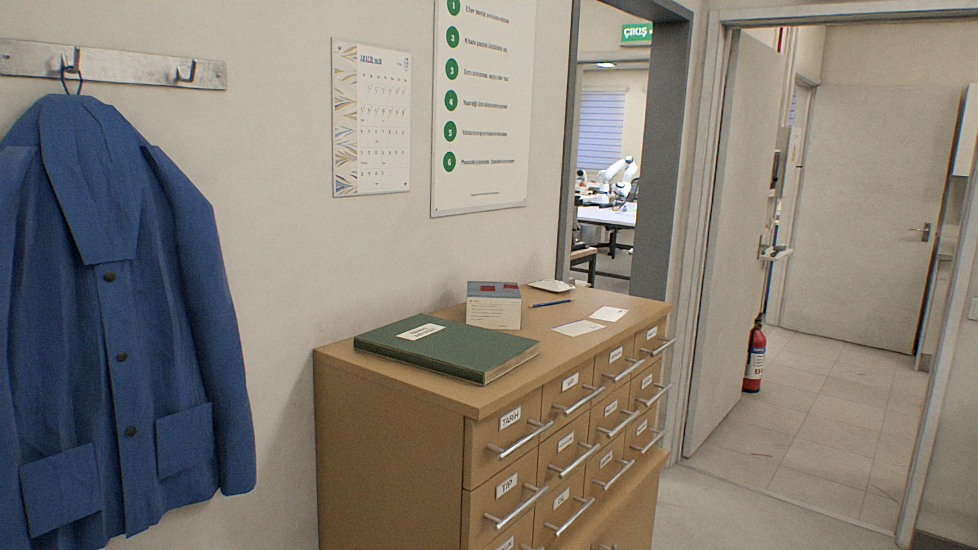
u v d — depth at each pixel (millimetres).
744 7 2591
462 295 1632
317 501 1327
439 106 1433
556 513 1351
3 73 765
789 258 5508
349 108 1225
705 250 3000
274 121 1098
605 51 4183
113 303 836
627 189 7308
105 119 822
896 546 2557
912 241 4861
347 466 1245
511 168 1710
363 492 1228
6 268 729
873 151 4938
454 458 1065
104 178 812
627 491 1570
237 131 1044
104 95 869
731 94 2823
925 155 4721
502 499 1149
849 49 5030
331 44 1167
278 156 1117
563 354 1280
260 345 1152
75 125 792
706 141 2773
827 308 5331
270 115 1090
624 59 4112
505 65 1611
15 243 749
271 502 1231
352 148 1248
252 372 1147
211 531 1129
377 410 1163
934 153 4682
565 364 1239
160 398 939
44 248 777
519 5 1617
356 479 1235
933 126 4660
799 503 2853
